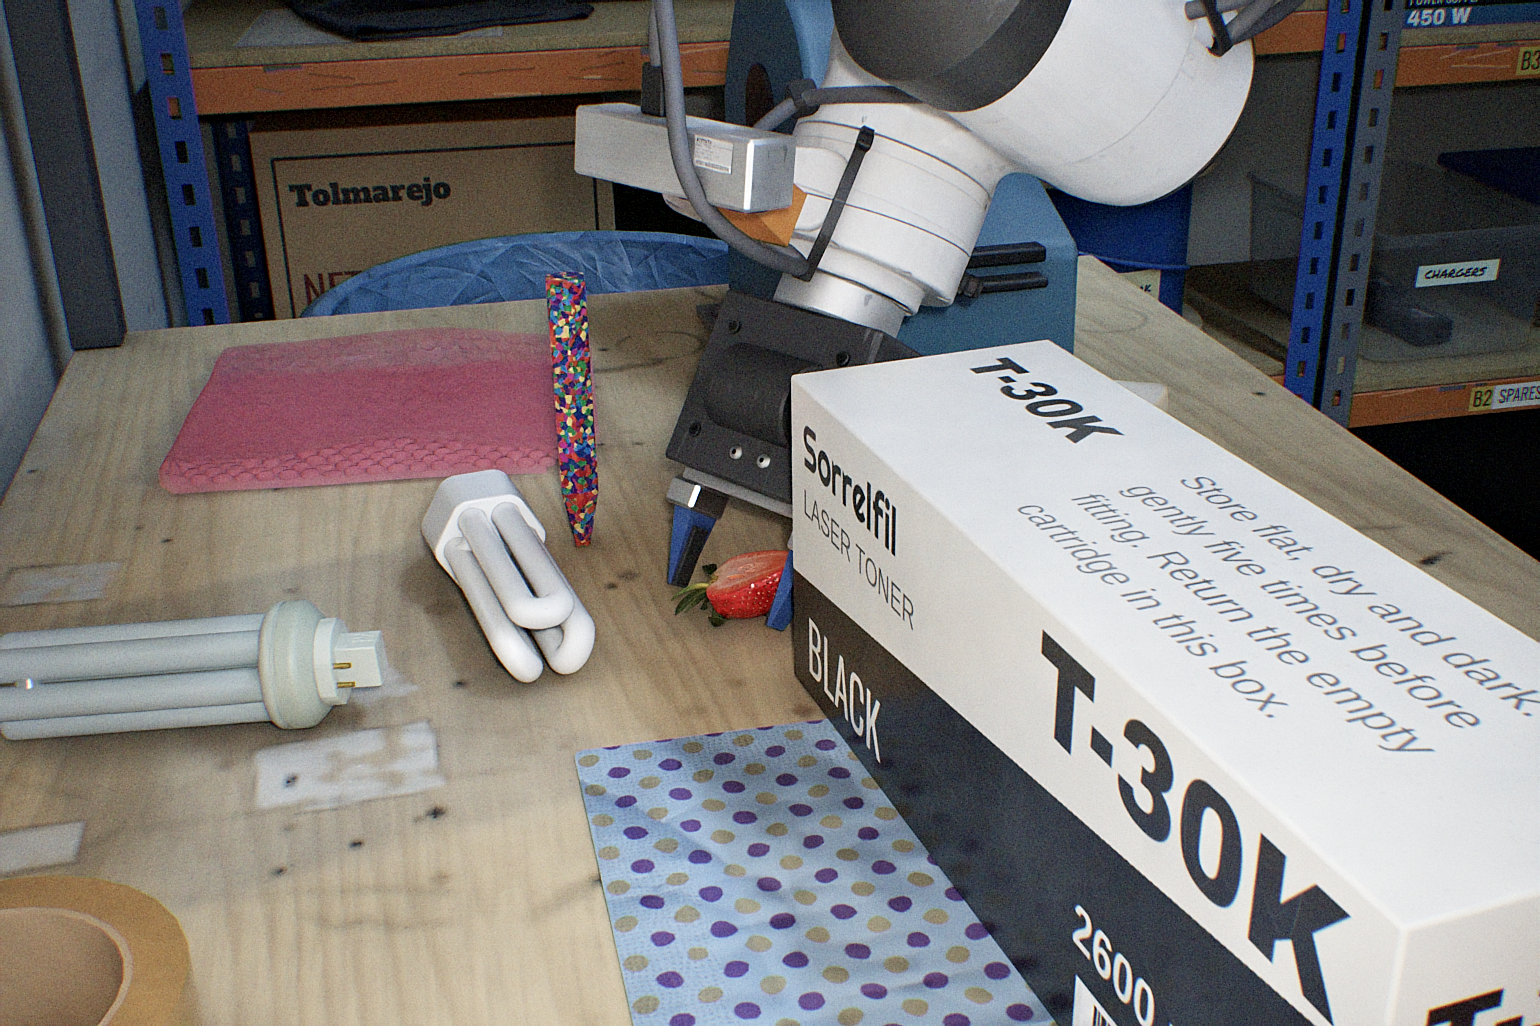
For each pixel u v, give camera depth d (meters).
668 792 0.587
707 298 1.116
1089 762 0.431
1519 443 2.071
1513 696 0.395
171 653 0.609
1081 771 0.436
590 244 1.529
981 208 0.687
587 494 0.755
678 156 0.583
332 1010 0.489
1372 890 0.329
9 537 0.790
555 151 1.591
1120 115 0.597
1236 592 0.446
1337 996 0.343
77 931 0.456
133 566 0.760
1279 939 0.360
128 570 0.756
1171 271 1.836
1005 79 0.566
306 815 0.579
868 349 0.662
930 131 0.663
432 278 1.481
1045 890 0.468
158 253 1.533
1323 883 0.342
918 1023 0.478
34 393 0.994
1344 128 1.703
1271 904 0.361
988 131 0.609
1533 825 0.348
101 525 0.801
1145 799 0.406
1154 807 0.403
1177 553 0.467
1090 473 0.520
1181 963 0.402
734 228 0.602
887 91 0.650
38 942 0.460
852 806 0.577
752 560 0.707
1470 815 0.352
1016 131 0.601
